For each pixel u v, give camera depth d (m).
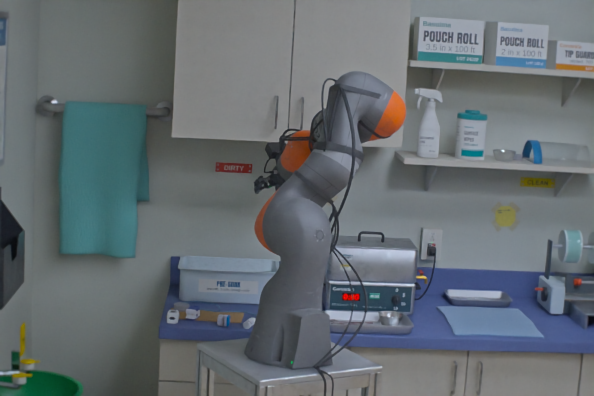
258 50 3.819
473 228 4.269
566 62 3.994
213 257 4.168
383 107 3.256
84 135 4.066
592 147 4.248
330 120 3.218
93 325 4.251
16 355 2.984
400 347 3.677
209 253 4.234
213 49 3.811
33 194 4.158
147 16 4.102
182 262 4.057
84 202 4.097
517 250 4.289
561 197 4.269
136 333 4.263
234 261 4.172
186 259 4.161
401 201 4.241
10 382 2.950
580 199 4.273
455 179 4.239
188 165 4.185
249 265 4.177
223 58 3.817
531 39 3.969
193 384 3.706
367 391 3.204
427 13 4.149
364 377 3.186
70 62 4.111
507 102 4.208
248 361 3.189
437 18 3.943
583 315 3.890
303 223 3.123
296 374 3.094
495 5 4.156
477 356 3.739
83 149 4.072
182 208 4.206
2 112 3.449
